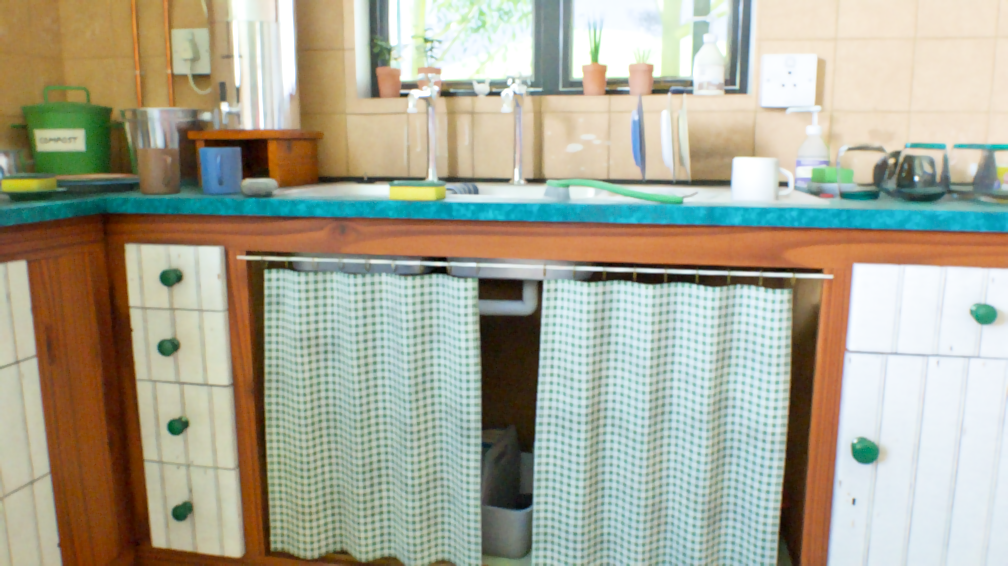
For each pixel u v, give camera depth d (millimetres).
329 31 1971
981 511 1291
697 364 1347
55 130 1886
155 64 2084
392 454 1526
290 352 1494
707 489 1380
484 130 1936
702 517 1389
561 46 1986
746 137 1815
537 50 1984
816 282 1461
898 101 1735
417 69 1956
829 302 1303
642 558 1427
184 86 2078
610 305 1377
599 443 1423
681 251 1338
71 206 1413
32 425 1345
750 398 1355
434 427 1499
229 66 1753
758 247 1311
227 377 1541
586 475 1412
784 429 1335
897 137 1749
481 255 1411
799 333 1612
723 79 1821
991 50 1679
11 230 1311
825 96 1764
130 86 2110
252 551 1623
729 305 1331
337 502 1570
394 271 1432
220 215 1502
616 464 1432
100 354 1542
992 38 1675
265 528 1620
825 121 1774
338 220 1454
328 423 1535
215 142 1846
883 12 1709
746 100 1801
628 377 1387
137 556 1688
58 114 1880
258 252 1598
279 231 1483
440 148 1967
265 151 1980
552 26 1957
